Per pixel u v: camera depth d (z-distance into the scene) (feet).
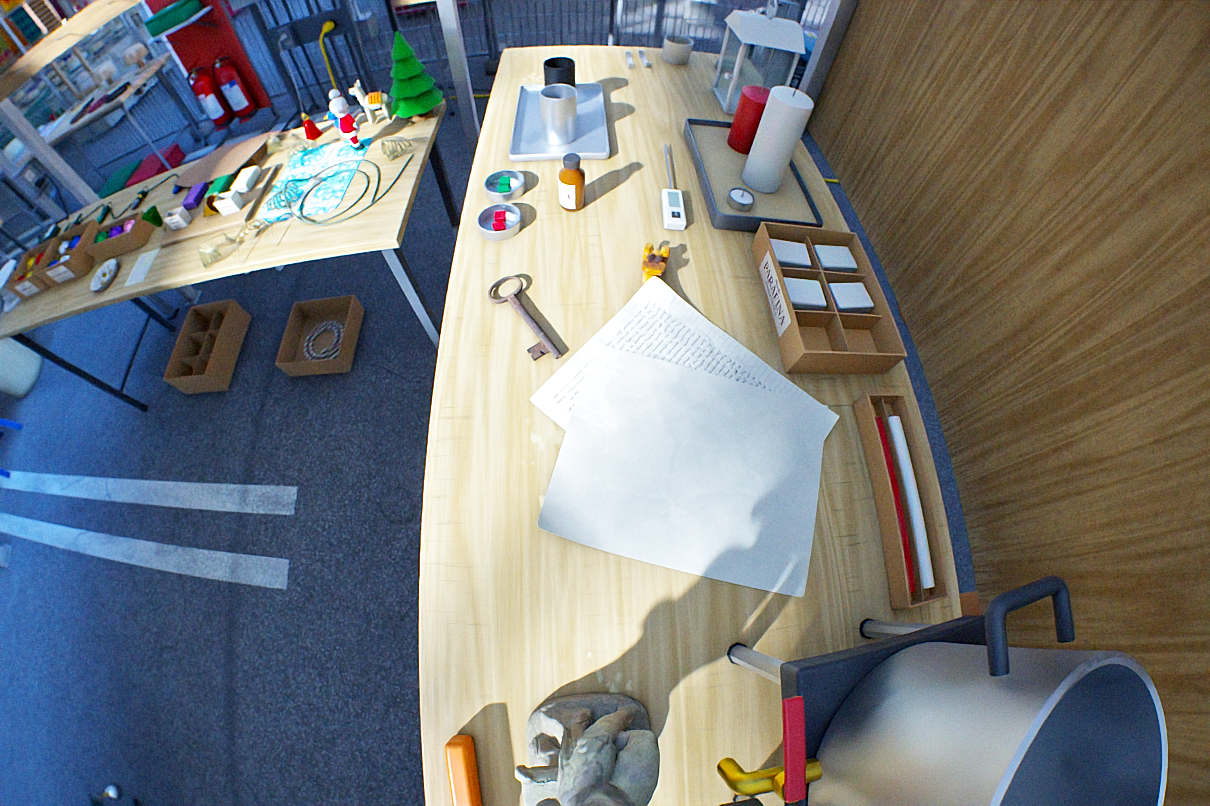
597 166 1.955
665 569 1.272
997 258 1.267
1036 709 0.320
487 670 1.142
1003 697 0.383
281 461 4.186
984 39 0.990
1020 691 0.368
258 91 6.219
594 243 1.746
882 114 1.766
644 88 2.309
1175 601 0.550
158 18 3.617
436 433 1.415
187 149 6.910
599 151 1.992
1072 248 0.915
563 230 1.772
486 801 0.984
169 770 2.698
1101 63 0.581
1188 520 0.551
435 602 1.211
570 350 1.546
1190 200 0.464
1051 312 1.050
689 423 1.447
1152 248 0.622
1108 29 0.502
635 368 1.519
